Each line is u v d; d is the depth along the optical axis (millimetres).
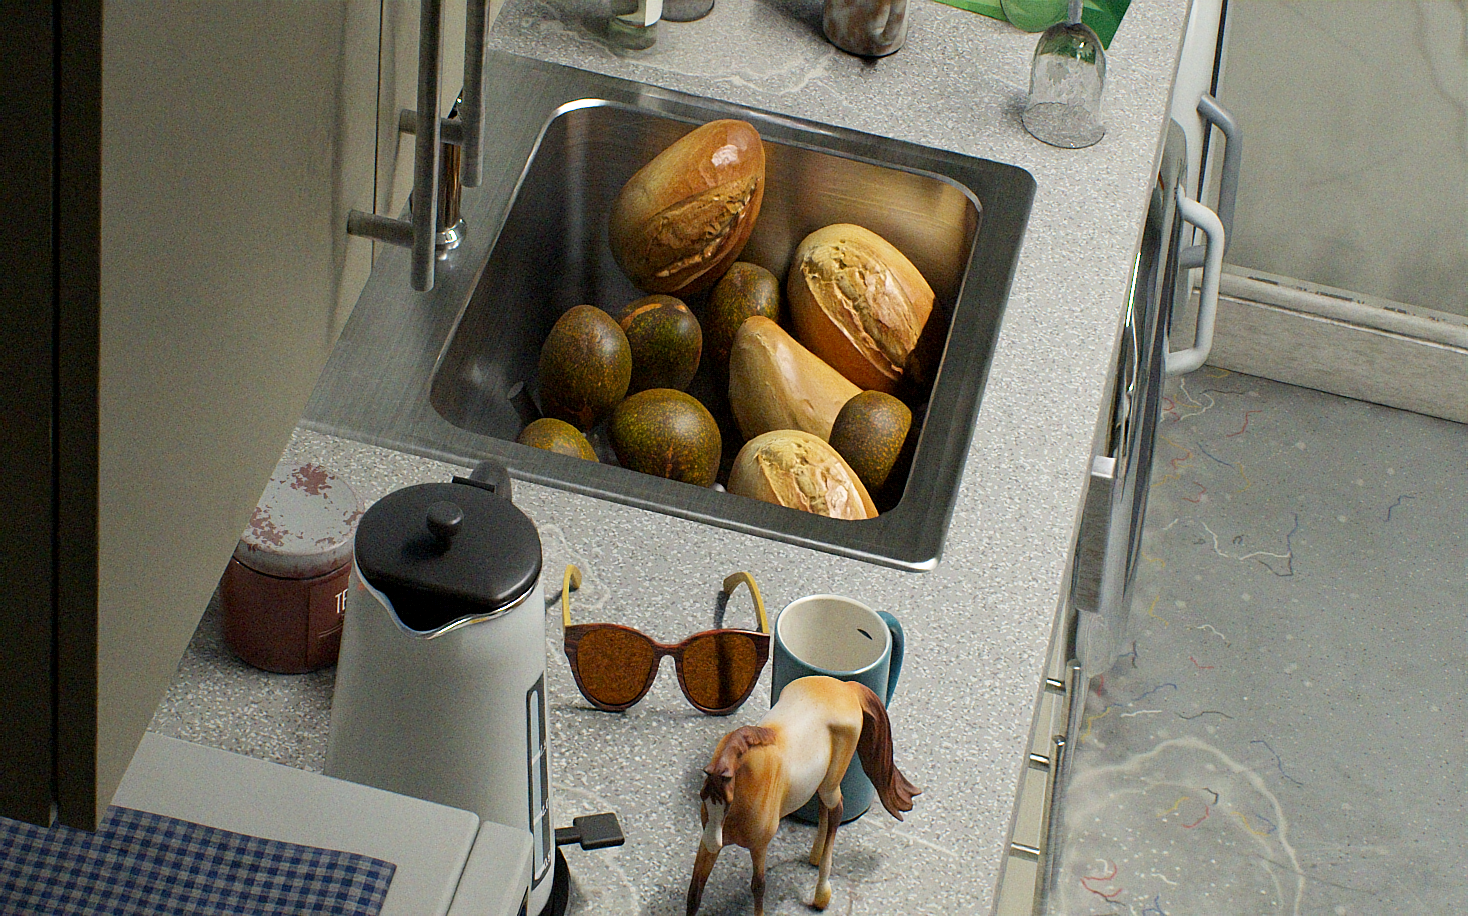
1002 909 3539
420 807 2303
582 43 3618
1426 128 5097
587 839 2718
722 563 3048
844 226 3496
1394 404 5231
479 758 2595
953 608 3033
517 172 3437
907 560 3065
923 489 3141
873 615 2832
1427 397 5217
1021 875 3741
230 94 1819
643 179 3489
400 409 3155
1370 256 5174
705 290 3577
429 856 2272
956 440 3193
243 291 1885
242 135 1848
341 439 3122
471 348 3307
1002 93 3622
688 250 3483
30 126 1647
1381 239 5163
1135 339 4046
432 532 2580
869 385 3472
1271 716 4716
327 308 2044
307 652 2893
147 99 1698
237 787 2301
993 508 3136
